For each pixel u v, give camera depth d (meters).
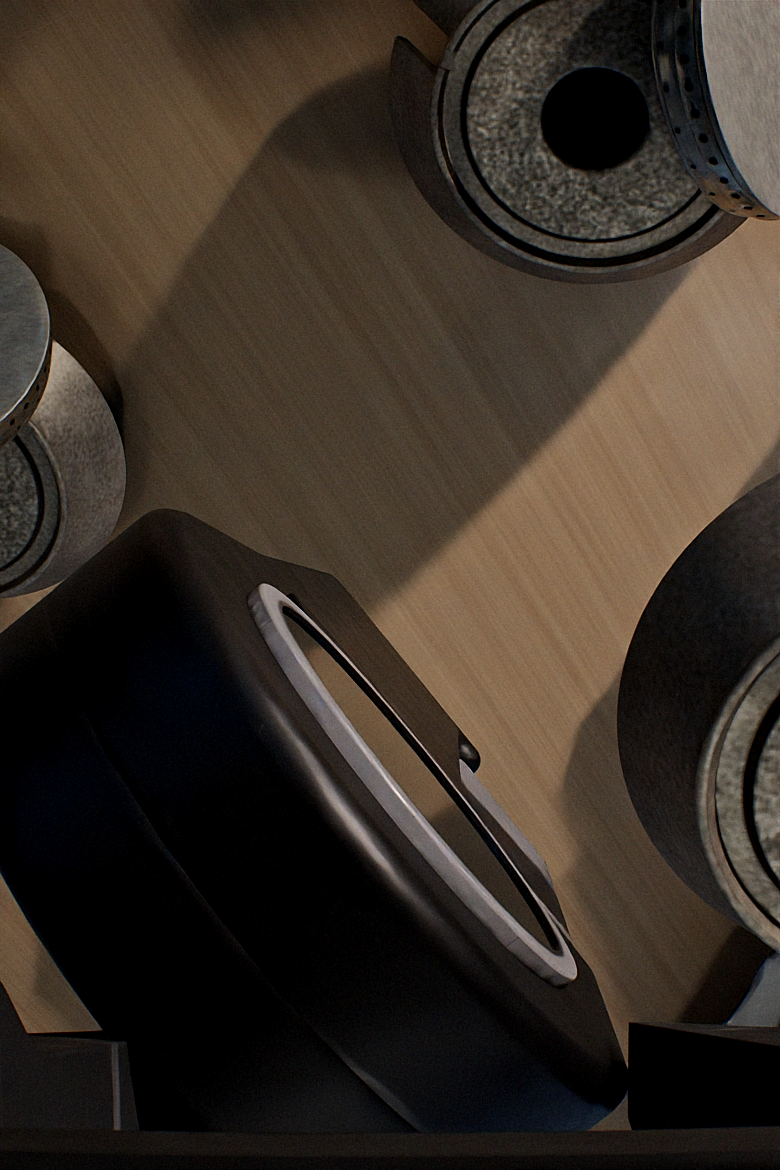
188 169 0.407
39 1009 0.594
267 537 0.467
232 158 0.404
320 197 0.408
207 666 0.137
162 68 0.392
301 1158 0.052
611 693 0.487
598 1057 0.150
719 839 0.231
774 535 0.220
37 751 0.141
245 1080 0.132
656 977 0.553
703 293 0.413
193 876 0.132
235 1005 0.131
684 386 0.428
